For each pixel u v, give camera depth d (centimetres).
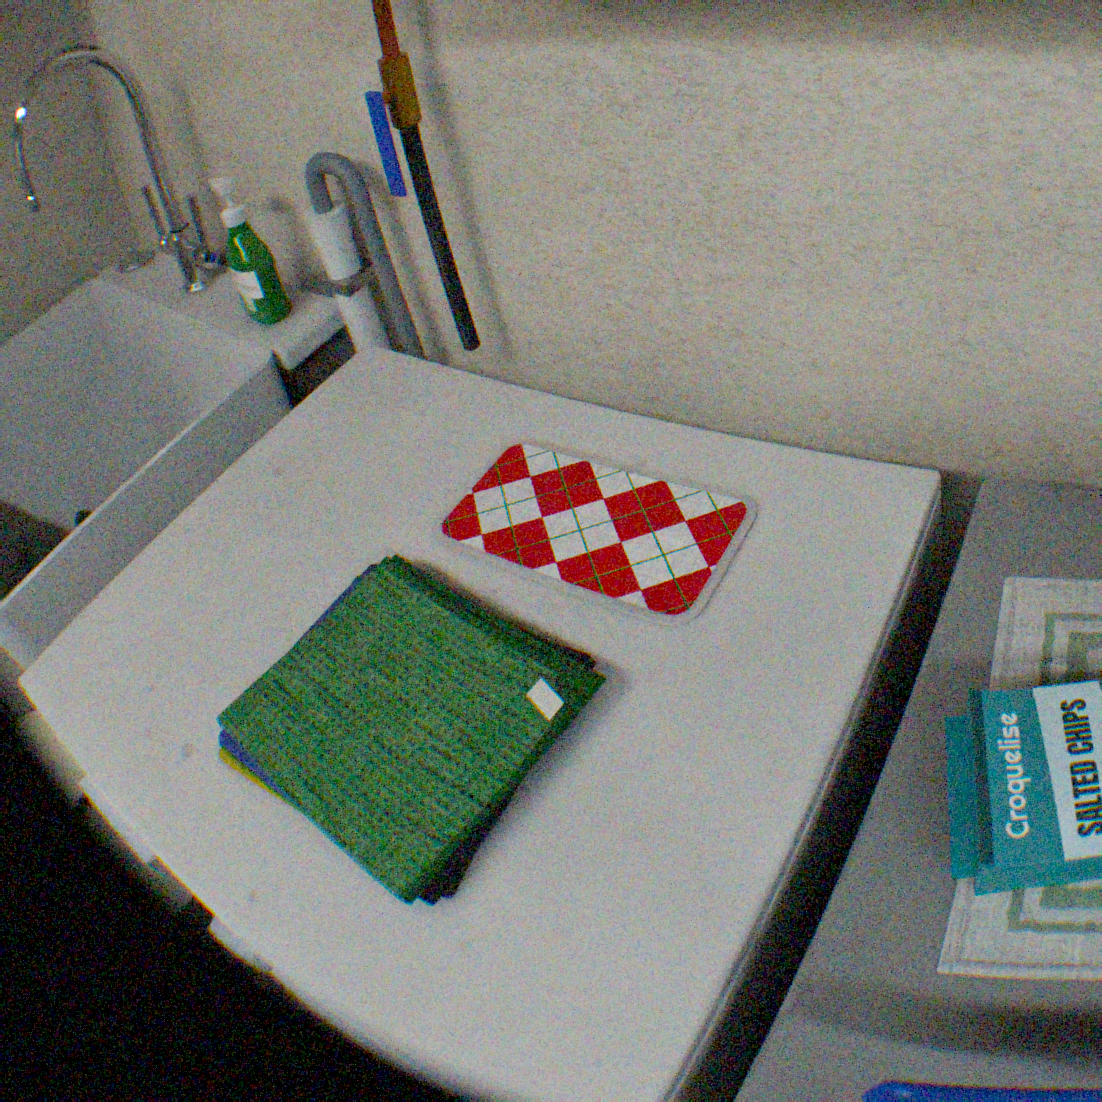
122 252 108.3
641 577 55.0
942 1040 25.4
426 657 45.6
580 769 41.2
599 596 53.4
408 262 84.0
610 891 33.8
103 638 43.5
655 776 41.0
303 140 82.4
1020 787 34.9
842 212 64.0
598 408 72.5
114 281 95.0
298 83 79.0
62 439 87.6
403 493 62.6
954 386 67.7
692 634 50.9
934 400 68.9
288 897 29.3
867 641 49.8
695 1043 25.9
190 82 87.1
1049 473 68.5
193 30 82.8
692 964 30.0
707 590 53.9
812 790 40.3
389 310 81.9
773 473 64.5
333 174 76.2
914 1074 23.7
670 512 60.7
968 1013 26.7
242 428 74.0
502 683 44.4
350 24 72.8
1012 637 48.8
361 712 41.0
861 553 56.6
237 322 84.9
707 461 66.0
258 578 52.6
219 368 87.2
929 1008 27.2
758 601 53.3
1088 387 63.7
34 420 83.1
